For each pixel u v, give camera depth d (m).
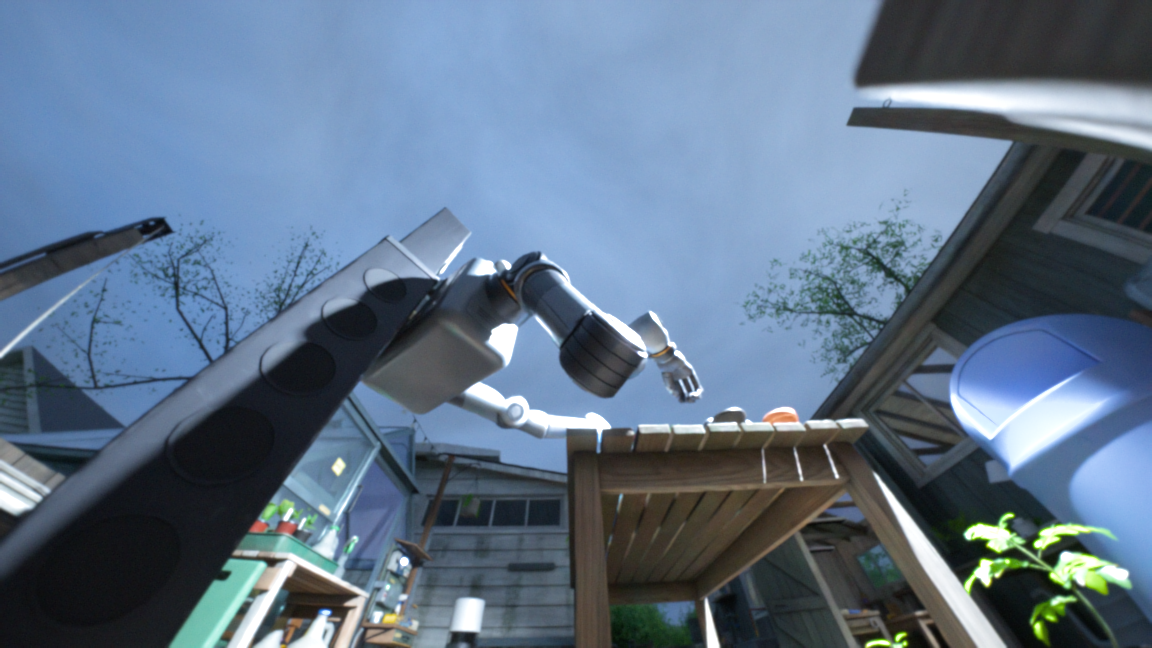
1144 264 1.210
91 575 0.140
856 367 2.667
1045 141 0.513
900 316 2.283
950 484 2.107
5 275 0.792
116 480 0.165
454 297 0.497
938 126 0.705
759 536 0.808
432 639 3.041
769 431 0.543
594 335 0.335
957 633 0.347
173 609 0.158
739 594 4.974
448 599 3.328
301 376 0.283
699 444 0.561
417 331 0.481
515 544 3.811
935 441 4.403
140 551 0.159
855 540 6.305
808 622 3.049
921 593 0.397
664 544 0.927
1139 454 0.430
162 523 0.172
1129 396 0.462
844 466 0.541
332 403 0.295
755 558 0.827
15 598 0.113
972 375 0.766
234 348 0.250
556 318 0.405
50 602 0.123
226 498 0.203
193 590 0.169
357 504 2.648
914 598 5.006
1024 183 1.627
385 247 0.464
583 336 0.344
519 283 0.519
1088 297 1.434
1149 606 0.389
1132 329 0.519
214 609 0.781
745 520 0.821
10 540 0.121
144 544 0.162
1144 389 0.449
